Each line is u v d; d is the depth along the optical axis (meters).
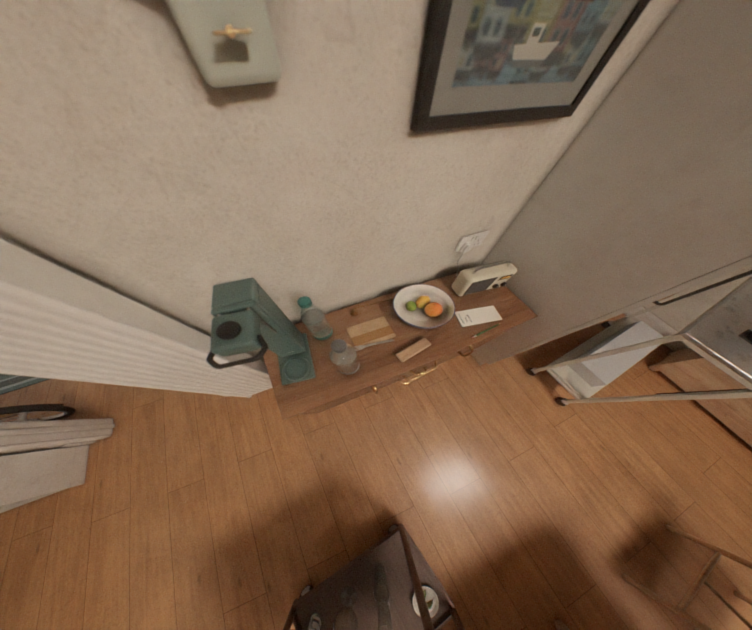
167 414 1.360
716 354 0.661
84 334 0.390
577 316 0.780
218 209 0.395
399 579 0.878
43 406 1.123
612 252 0.604
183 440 1.279
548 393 1.434
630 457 1.216
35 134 0.230
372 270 0.792
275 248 0.533
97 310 0.364
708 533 1.017
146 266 0.435
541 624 0.866
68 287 0.332
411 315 0.907
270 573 0.964
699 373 1.279
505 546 1.015
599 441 1.268
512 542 1.023
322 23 0.240
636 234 0.541
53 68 0.198
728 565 0.949
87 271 0.393
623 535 1.025
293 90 0.286
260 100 0.283
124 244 0.380
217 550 1.006
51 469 1.050
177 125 0.273
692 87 0.373
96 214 0.322
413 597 0.835
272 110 0.297
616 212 0.557
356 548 1.018
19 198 0.270
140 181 0.310
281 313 0.631
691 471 1.168
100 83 0.218
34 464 1.002
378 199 0.517
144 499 1.113
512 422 1.338
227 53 0.214
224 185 0.362
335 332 0.872
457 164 0.505
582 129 0.538
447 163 0.493
